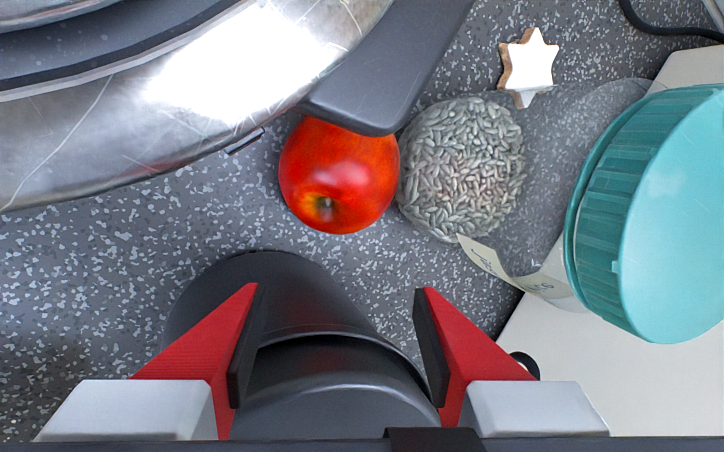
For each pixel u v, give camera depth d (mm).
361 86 117
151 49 61
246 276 203
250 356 83
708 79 278
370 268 279
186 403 55
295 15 77
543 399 60
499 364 72
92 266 214
